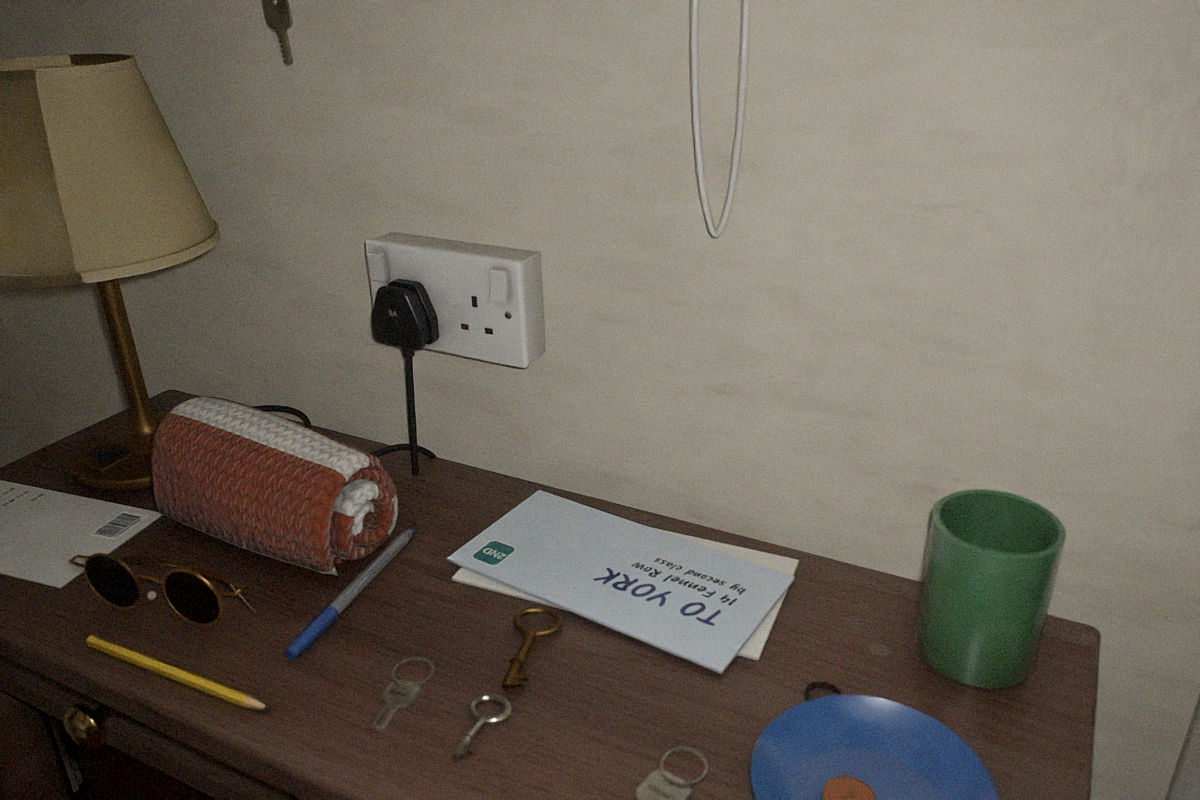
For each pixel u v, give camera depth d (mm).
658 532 698
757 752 486
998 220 554
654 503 758
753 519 719
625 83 627
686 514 747
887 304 604
